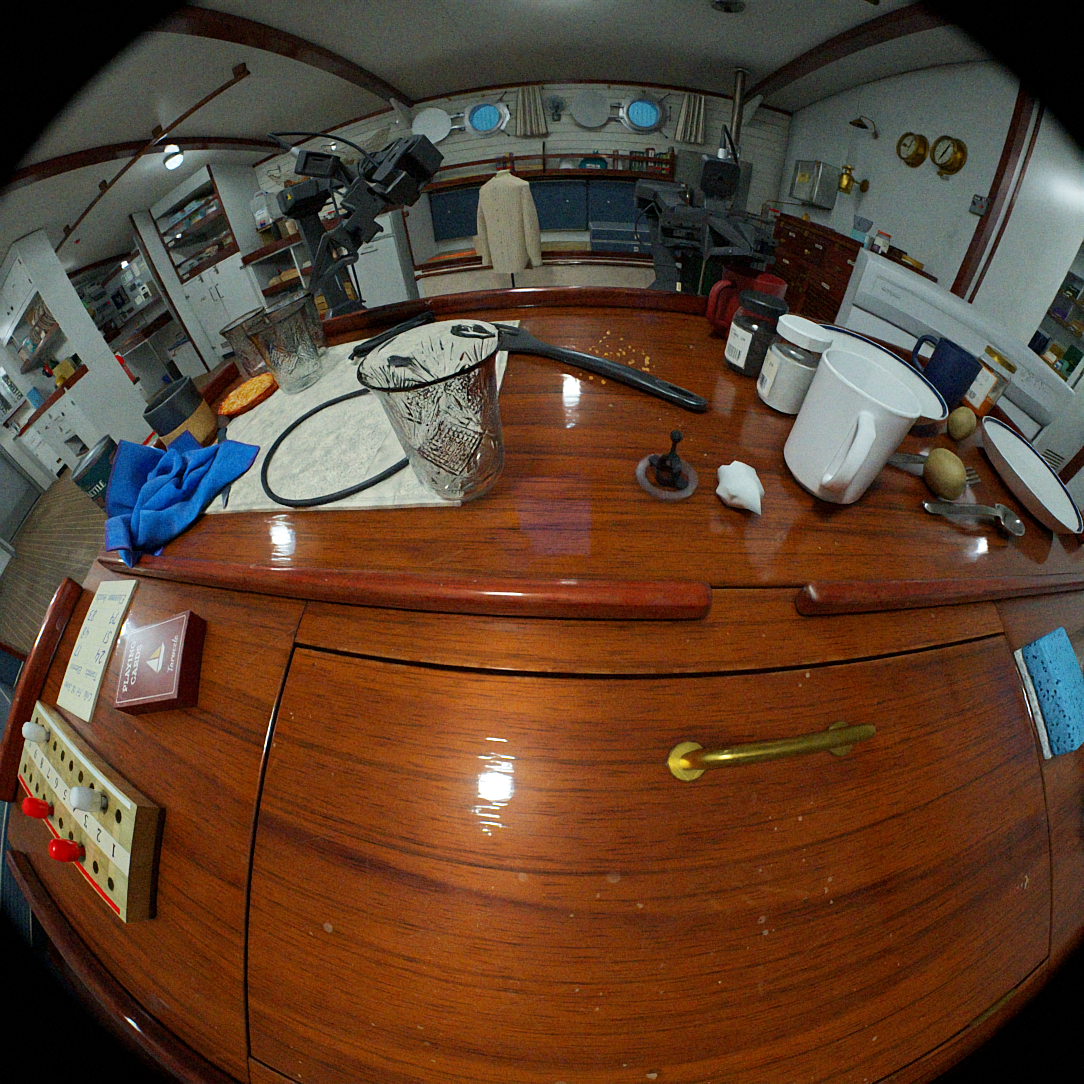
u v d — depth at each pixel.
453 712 0.166
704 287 2.112
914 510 0.228
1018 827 0.075
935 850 0.092
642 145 1.700
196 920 0.078
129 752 0.128
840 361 0.199
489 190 1.216
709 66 0.907
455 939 0.101
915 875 0.088
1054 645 0.111
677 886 0.114
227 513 0.253
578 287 0.424
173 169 0.849
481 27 0.646
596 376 0.329
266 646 0.184
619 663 0.178
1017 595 0.162
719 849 0.122
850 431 0.177
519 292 0.430
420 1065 0.054
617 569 0.209
